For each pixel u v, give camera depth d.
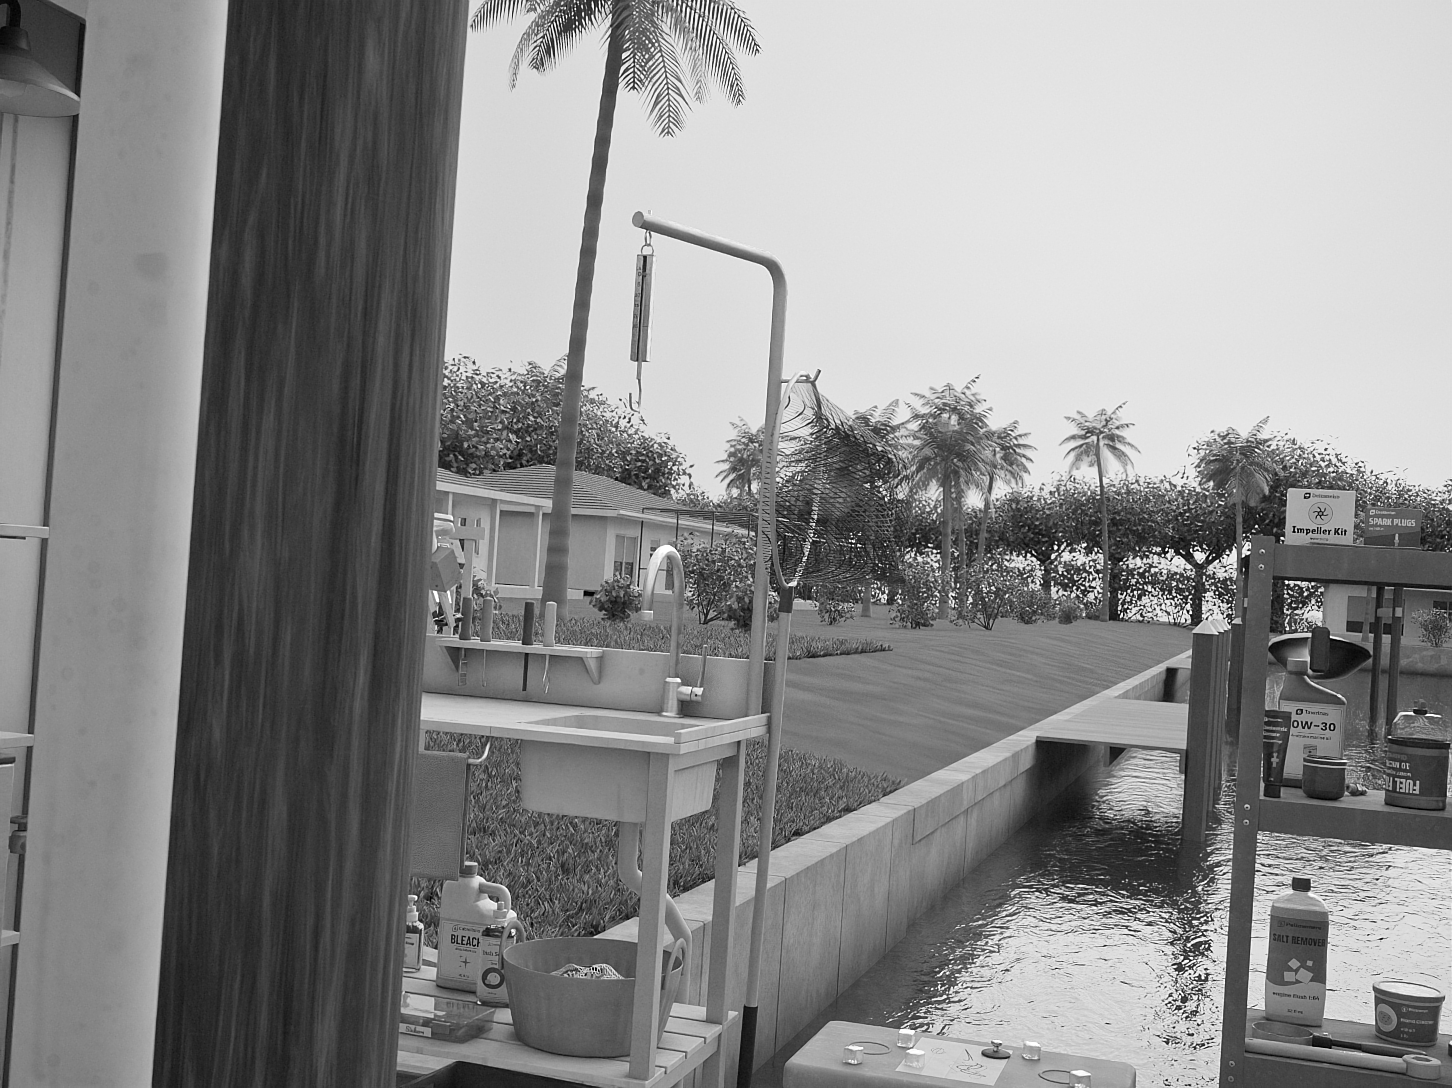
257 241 1.143
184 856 1.142
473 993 3.531
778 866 7.979
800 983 8.071
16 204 3.221
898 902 10.259
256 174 1.144
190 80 0.893
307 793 1.152
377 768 1.189
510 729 3.070
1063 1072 2.931
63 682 0.875
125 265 0.878
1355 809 2.622
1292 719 2.886
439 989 3.545
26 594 3.308
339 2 1.153
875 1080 2.829
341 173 1.154
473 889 3.559
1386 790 2.712
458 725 3.102
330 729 1.159
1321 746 2.870
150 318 0.882
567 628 22.661
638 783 3.103
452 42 1.224
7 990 3.320
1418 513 2.882
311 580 1.148
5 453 3.231
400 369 1.193
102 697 0.874
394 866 1.211
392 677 1.196
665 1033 3.318
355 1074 1.183
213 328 1.147
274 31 1.146
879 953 9.804
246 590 1.140
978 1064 2.945
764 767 10.685
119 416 0.877
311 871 1.154
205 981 1.135
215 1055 1.134
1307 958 2.880
